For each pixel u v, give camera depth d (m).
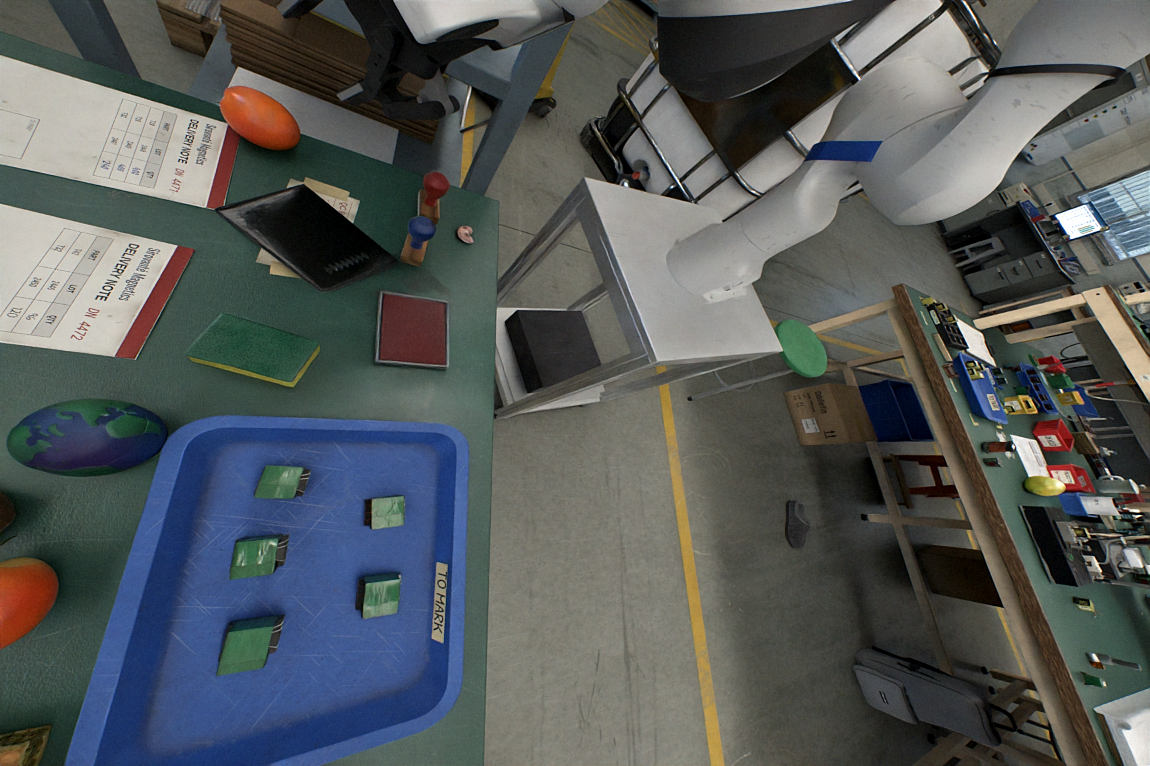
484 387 0.443
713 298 0.736
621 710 1.134
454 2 0.164
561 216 0.757
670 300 0.681
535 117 1.890
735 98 1.402
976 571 2.018
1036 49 0.335
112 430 0.241
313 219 0.400
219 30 0.712
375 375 0.389
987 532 1.143
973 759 1.598
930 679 1.468
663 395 1.664
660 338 0.634
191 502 0.285
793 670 1.498
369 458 0.360
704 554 1.479
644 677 1.201
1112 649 1.147
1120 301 1.360
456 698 0.307
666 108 1.628
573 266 1.666
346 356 0.382
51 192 0.316
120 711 0.232
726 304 0.764
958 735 1.609
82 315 0.298
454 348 0.441
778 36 0.208
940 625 2.097
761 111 1.361
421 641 0.332
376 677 0.310
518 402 1.071
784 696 1.435
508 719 0.991
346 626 0.311
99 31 0.404
